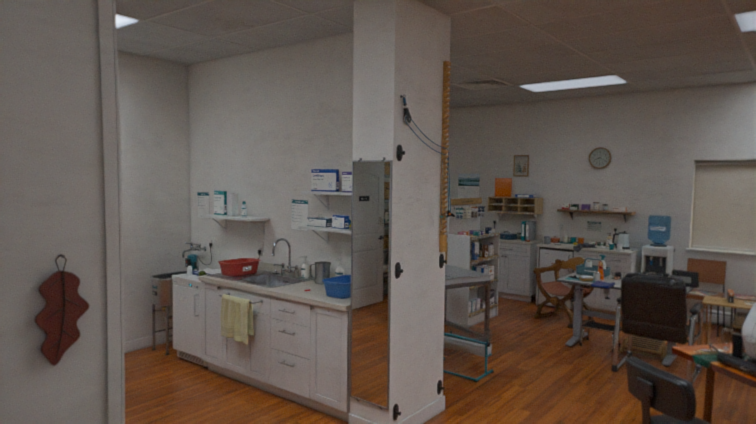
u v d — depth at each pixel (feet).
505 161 28.315
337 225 14.531
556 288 23.355
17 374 3.187
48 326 3.248
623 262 23.231
